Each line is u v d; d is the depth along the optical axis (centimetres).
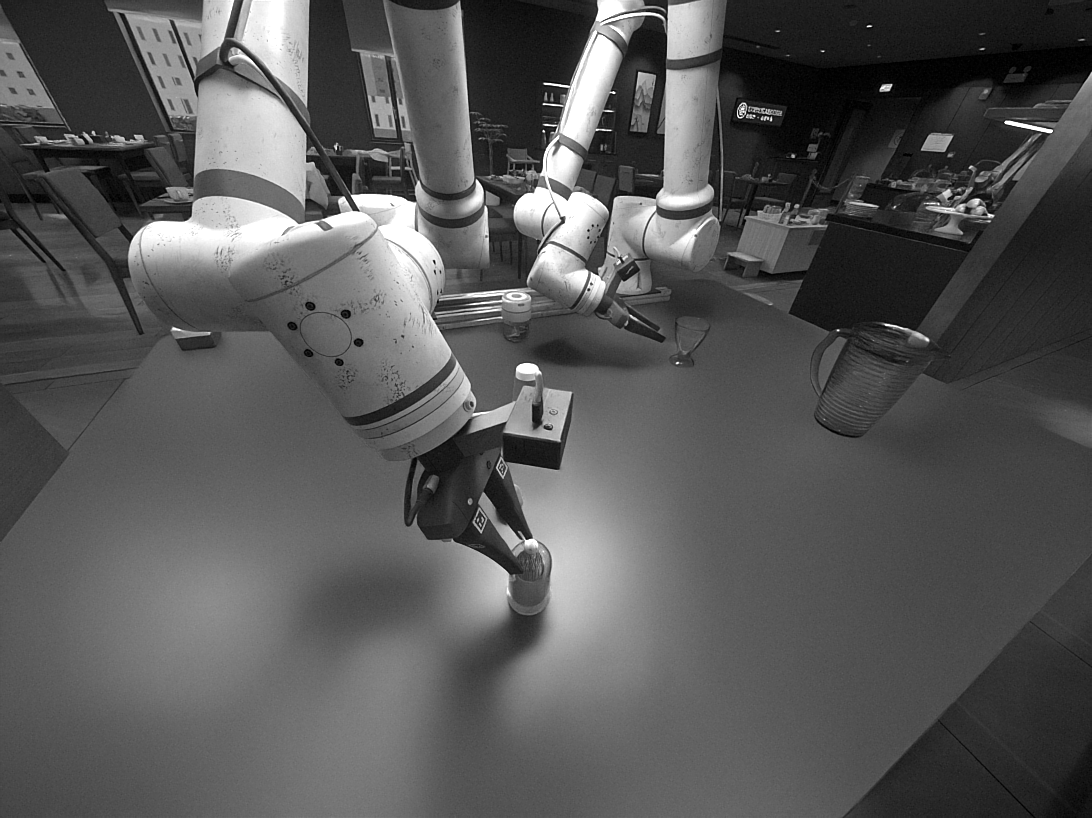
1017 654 112.3
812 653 44.9
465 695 39.4
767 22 592.5
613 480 65.4
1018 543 60.0
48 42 430.1
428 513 31.7
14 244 352.9
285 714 37.1
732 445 75.2
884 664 44.4
